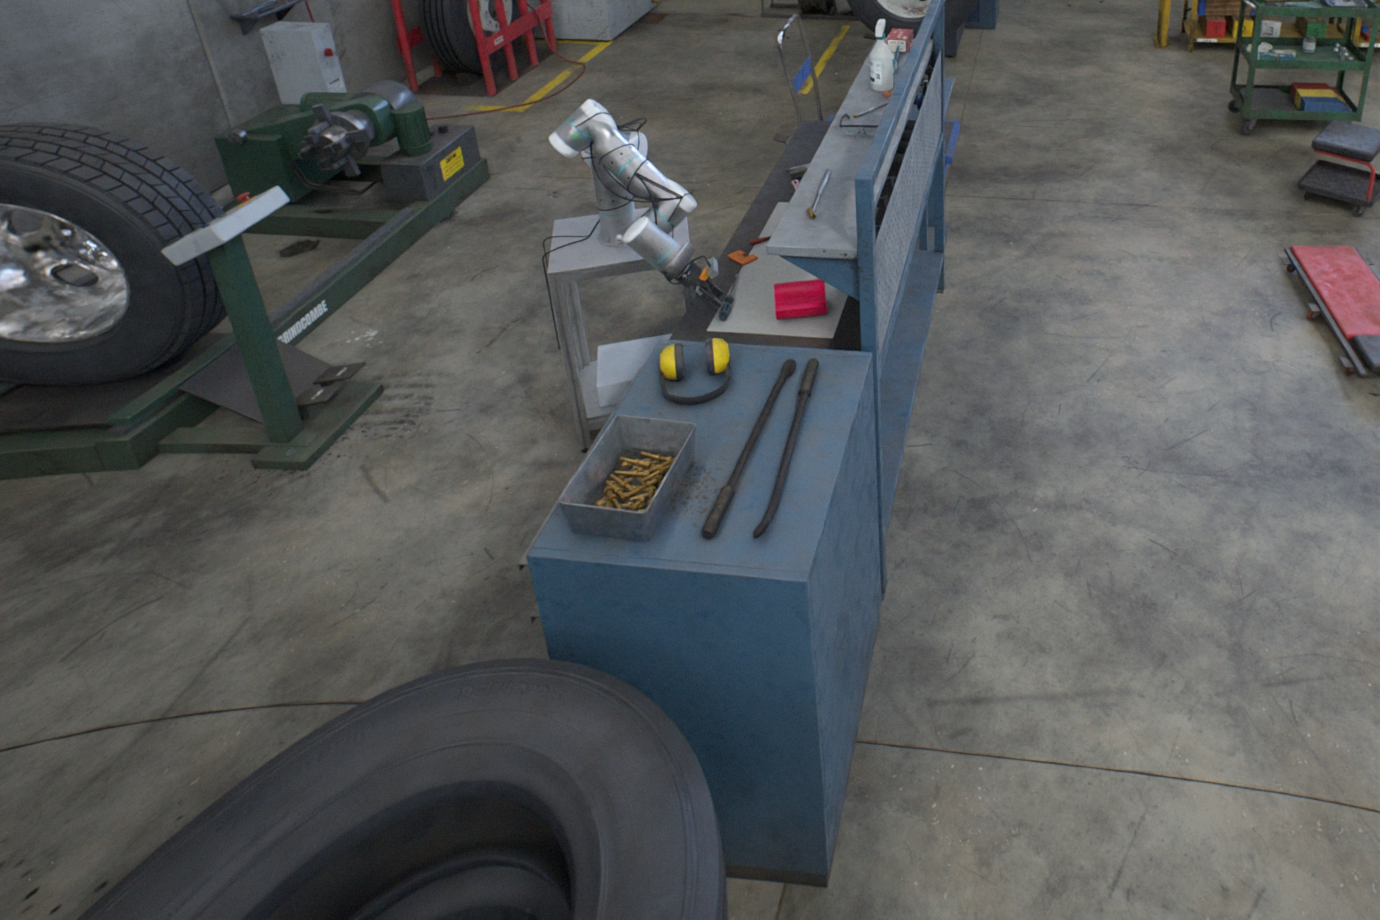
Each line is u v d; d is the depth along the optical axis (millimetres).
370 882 1950
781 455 2358
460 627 3077
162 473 3730
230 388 3921
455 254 5103
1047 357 4297
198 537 3451
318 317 4522
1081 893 2416
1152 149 6235
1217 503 3534
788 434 2423
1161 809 2579
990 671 2932
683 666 2171
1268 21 7789
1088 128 6536
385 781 1829
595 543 2117
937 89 4206
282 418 3725
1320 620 3090
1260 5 6280
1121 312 4606
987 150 6225
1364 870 2491
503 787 1832
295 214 5251
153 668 3061
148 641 3137
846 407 2512
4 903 2680
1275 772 2668
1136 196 5657
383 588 3215
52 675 3105
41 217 4926
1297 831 2548
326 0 6545
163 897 1744
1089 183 5806
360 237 5235
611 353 3930
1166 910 2395
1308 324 4523
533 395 4082
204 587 3273
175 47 5469
